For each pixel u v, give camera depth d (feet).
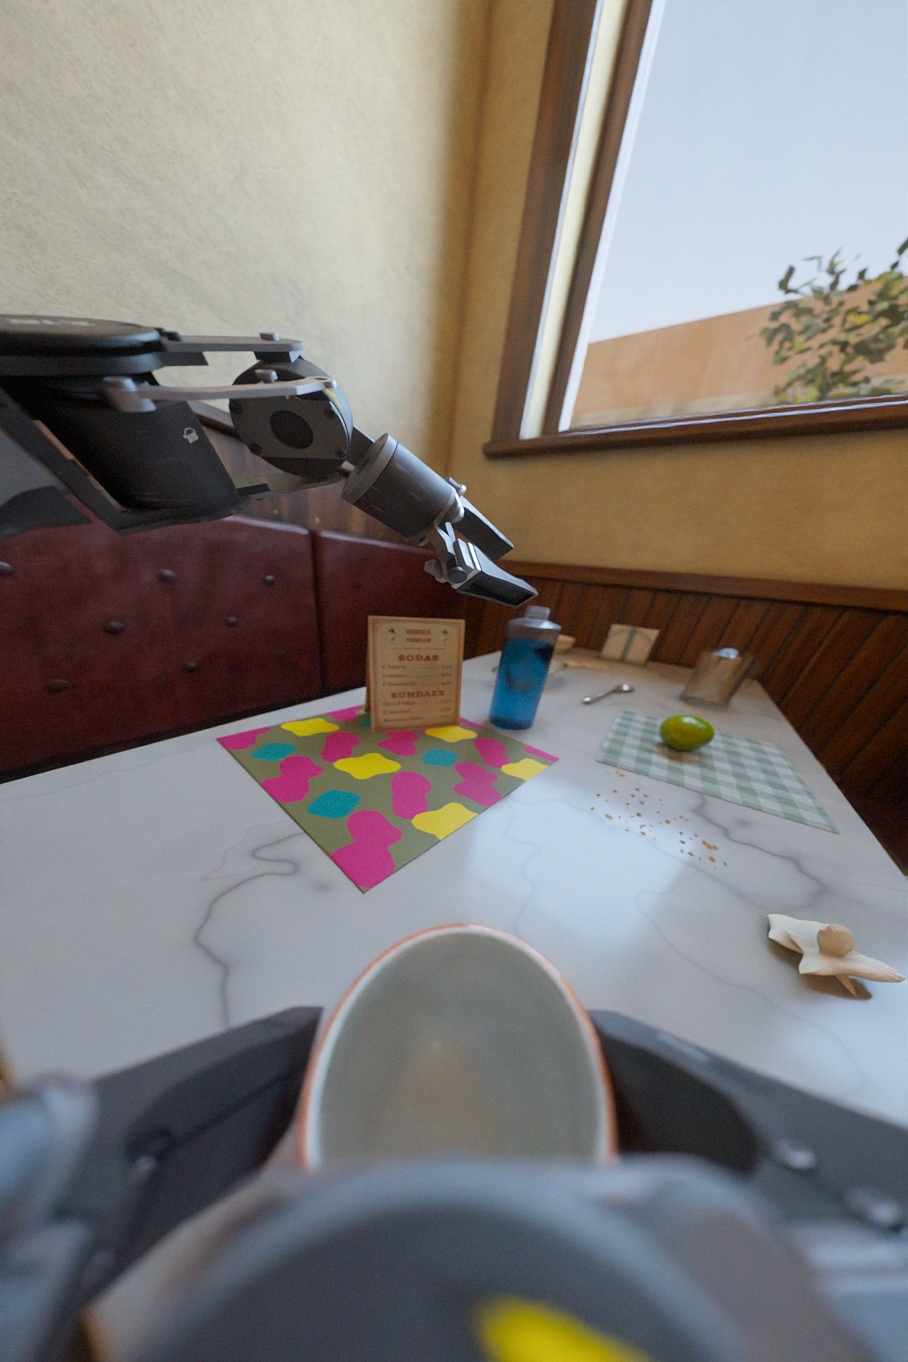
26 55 1.211
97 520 1.483
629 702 1.935
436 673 1.294
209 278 1.759
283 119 1.757
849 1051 0.487
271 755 1.057
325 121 1.884
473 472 3.484
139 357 0.421
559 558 3.359
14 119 1.235
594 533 3.129
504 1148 0.358
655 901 0.694
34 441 0.409
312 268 2.080
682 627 3.031
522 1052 0.410
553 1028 0.363
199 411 1.692
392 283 2.482
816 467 2.317
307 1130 0.228
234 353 1.942
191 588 1.850
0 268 1.317
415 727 1.323
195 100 1.525
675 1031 0.489
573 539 3.235
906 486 2.158
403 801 0.910
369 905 0.625
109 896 0.594
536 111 2.386
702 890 0.732
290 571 2.253
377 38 1.927
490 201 2.677
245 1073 0.242
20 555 1.354
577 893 0.694
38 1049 0.410
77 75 1.296
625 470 2.849
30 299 1.389
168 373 1.768
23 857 0.648
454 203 2.624
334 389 0.610
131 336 0.400
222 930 0.559
